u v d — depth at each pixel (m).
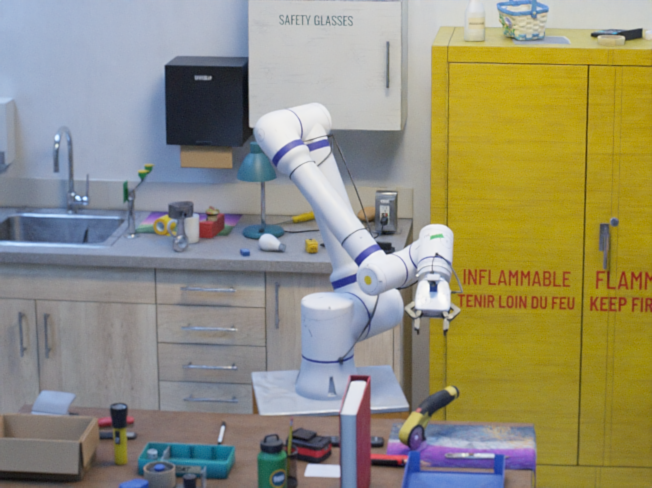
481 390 5.989
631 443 5.992
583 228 5.867
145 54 6.325
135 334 5.902
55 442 4.273
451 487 4.293
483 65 5.789
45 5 6.315
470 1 5.861
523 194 5.858
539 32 5.890
